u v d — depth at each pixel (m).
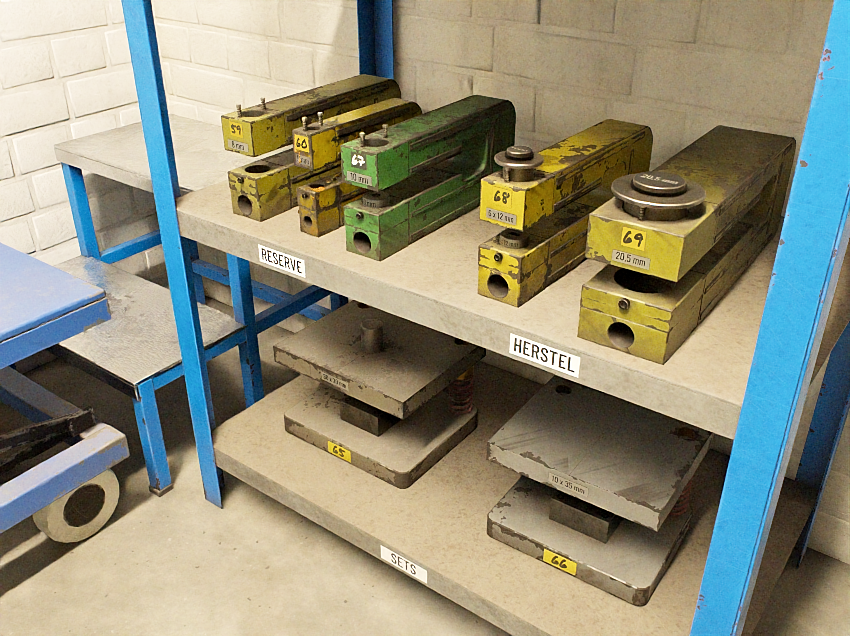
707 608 0.785
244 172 1.012
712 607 0.781
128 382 1.217
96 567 1.191
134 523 1.269
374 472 1.178
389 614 1.119
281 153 1.077
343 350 1.193
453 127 0.963
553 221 0.880
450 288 0.866
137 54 0.972
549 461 0.976
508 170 0.777
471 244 0.964
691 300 0.751
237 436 1.264
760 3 0.975
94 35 1.545
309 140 0.923
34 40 1.461
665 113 1.095
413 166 0.921
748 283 0.878
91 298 1.061
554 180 0.808
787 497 1.147
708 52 1.035
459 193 1.018
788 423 0.660
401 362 1.165
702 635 0.802
